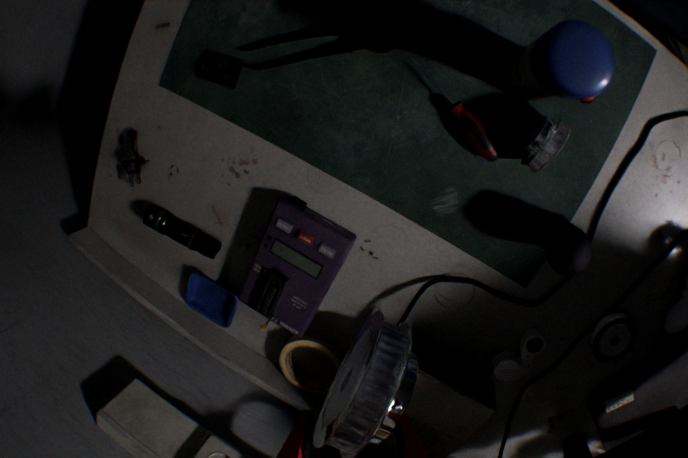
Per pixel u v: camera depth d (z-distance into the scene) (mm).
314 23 425
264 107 473
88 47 1035
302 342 539
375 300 516
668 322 390
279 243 485
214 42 462
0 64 713
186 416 440
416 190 457
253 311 575
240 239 543
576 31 202
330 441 148
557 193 412
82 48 1011
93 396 411
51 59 906
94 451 347
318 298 496
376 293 513
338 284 523
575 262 345
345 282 520
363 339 182
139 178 529
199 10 453
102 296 567
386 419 148
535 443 524
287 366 564
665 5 508
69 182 768
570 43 207
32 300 467
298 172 490
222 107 488
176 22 469
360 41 409
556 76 219
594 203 404
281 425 537
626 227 399
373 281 509
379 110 439
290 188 500
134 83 515
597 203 403
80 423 366
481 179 433
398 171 455
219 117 496
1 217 550
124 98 528
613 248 411
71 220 671
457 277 478
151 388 479
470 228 453
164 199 560
